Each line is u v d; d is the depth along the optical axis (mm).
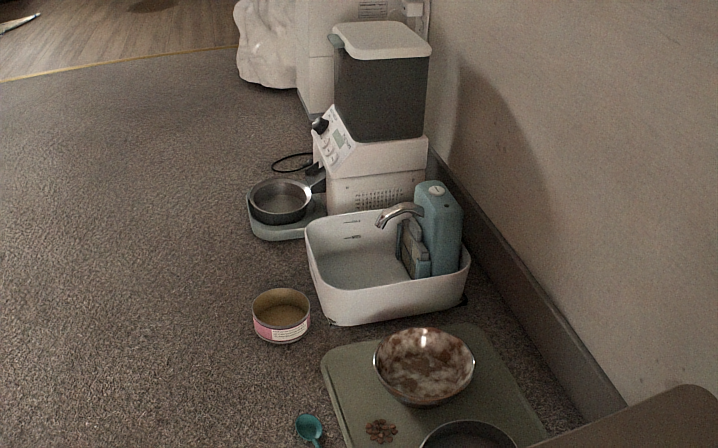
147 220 1120
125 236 1072
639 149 605
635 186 621
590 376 725
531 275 877
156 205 1166
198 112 1561
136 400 750
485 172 1001
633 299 644
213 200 1188
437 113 1177
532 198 856
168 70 1856
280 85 1643
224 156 1349
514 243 929
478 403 773
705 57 483
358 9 1324
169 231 1092
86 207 1152
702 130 505
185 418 733
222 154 1357
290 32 1596
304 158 1348
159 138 1425
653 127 577
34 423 690
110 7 2729
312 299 949
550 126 781
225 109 1578
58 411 714
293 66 1593
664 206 576
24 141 1417
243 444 706
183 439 703
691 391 447
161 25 2356
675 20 513
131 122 1508
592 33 654
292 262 1028
